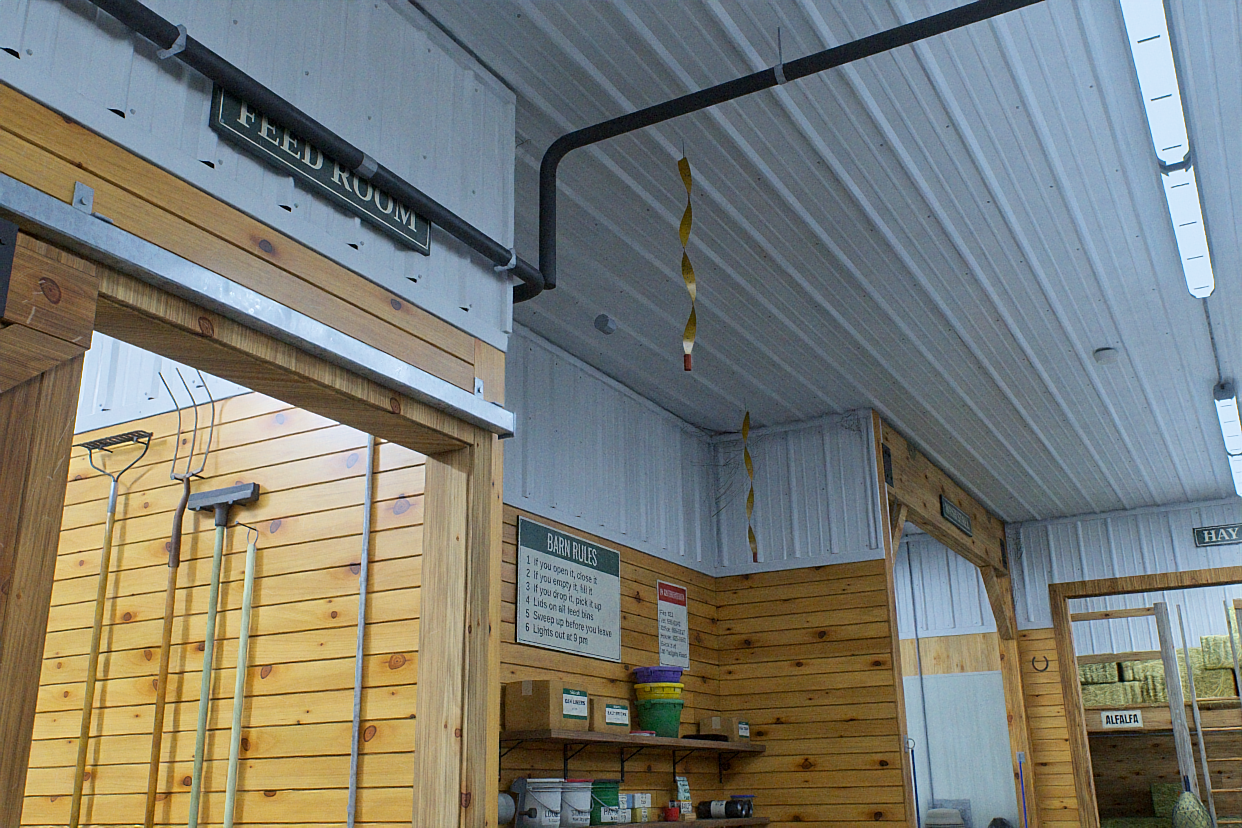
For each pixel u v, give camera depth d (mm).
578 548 5617
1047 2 3326
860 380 6345
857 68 3617
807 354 5957
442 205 3262
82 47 2268
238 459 3651
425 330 3098
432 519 3168
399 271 3037
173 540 3607
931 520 7587
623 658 5847
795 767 6435
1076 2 3305
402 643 3143
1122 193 4404
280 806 3197
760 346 5809
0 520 1892
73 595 3863
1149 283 5192
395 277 3008
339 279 2827
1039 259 4938
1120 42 3508
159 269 2257
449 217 3131
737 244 4756
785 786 6434
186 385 3757
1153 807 13130
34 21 2182
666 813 5594
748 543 6932
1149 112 3669
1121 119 3911
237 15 2665
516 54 3516
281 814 3188
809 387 6390
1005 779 9237
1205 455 7894
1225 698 12067
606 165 4108
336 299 2805
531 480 5371
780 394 6544
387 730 3089
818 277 5067
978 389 6520
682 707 5775
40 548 1946
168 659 3508
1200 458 7957
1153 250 4831
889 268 4994
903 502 7082
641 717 5732
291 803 3181
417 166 3159
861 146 4053
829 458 6816
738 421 7003
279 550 3459
